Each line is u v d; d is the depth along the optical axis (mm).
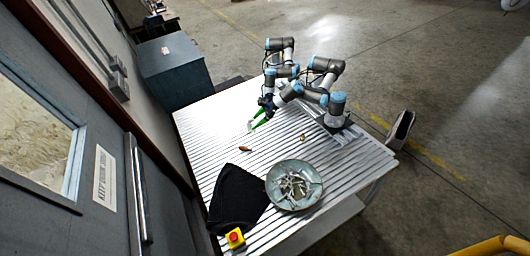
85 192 667
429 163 1908
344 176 1087
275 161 1204
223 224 988
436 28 3556
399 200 1724
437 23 3670
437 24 3646
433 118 2254
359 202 1534
